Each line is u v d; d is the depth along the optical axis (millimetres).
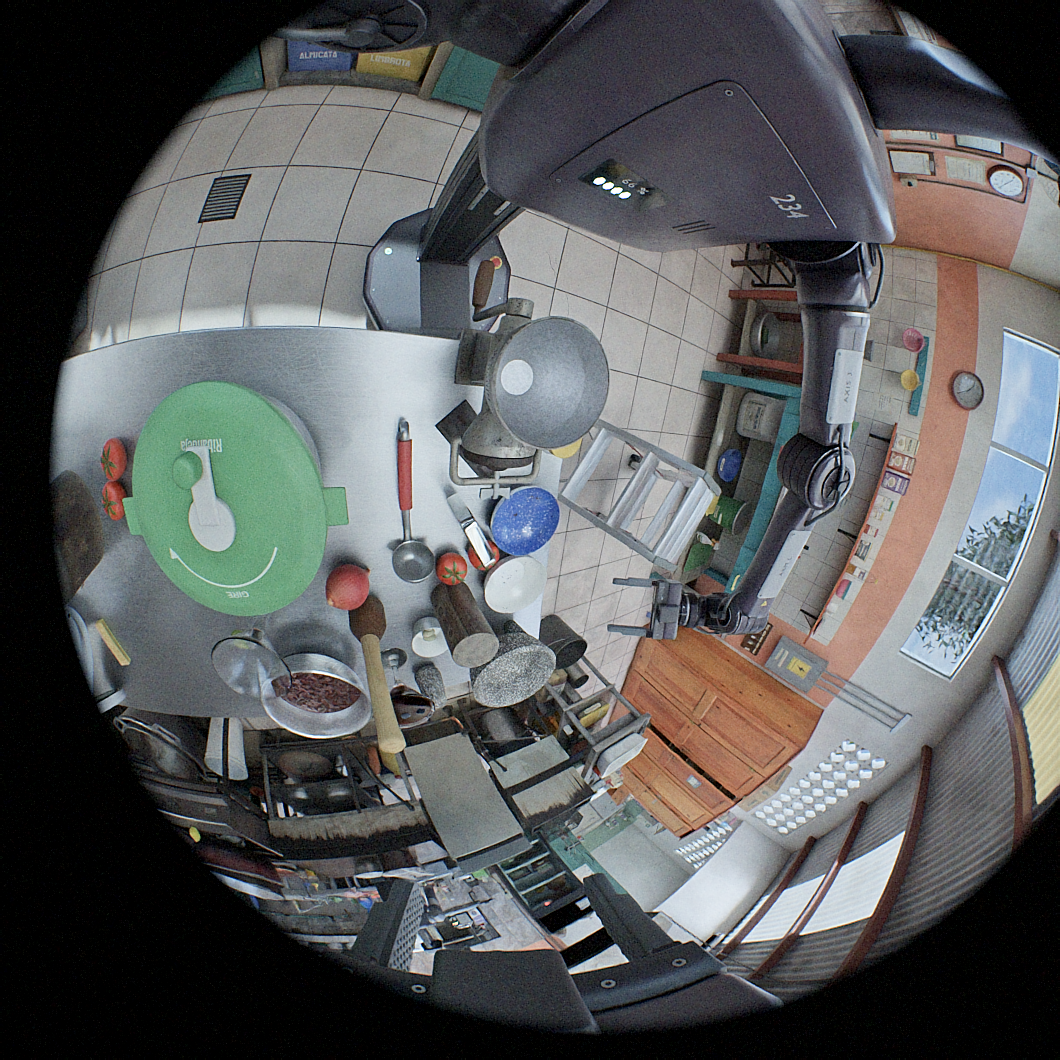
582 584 2177
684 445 2382
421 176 763
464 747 1463
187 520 129
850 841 1006
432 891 794
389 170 672
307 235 603
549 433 315
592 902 58
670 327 1879
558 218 229
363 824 681
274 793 527
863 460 1909
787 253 241
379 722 253
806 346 319
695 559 2648
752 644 2612
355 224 706
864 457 1902
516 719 1817
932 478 1491
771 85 52
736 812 2453
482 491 377
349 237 717
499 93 88
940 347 1333
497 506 515
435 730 1731
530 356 322
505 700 574
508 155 142
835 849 1100
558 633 1907
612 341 1648
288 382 274
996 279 799
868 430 1864
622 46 50
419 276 780
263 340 230
